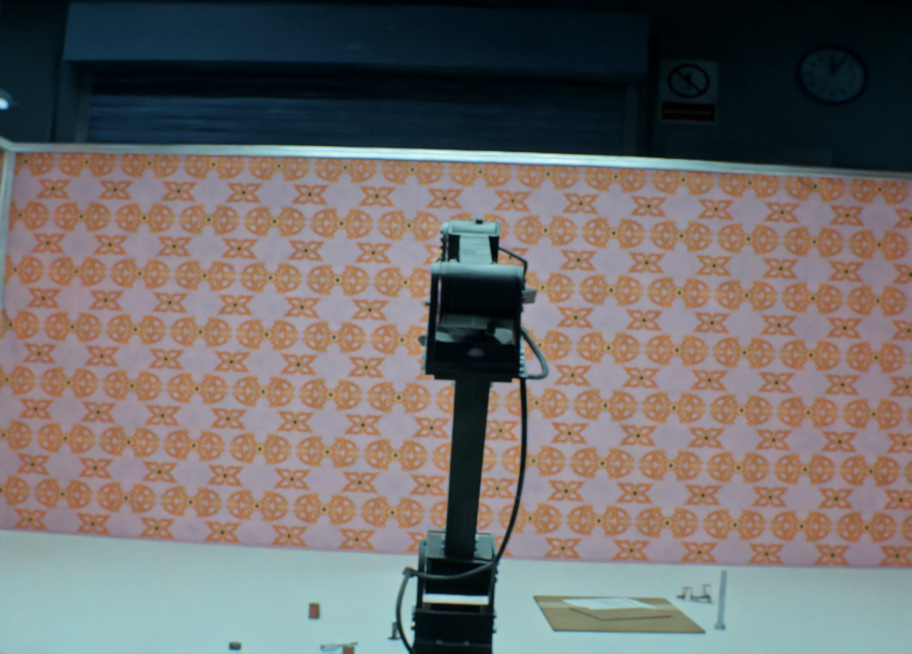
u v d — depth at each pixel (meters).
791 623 1.814
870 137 6.482
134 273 2.522
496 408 2.483
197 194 2.528
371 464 2.483
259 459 2.490
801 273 2.483
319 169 2.524
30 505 2.497
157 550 2.351
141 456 2.497
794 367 2.471
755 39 6.532
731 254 2.490
